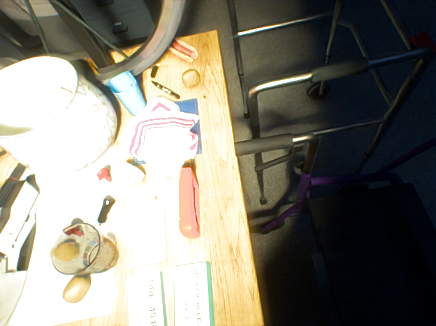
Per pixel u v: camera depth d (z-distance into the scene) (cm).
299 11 205.0
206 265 58.0
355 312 71.0
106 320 56.4
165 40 68.3
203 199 64.7
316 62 181.7
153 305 56.2
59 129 57.0
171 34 67.1
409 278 72.6
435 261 73.6
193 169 67.8
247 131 166.4
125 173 67.4
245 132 166.3
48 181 73.3
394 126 153.6
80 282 56.3
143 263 60.1
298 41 192.2
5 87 65.3
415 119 153.6
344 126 92.7
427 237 76.1
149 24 195.1
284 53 189.3
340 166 148.1
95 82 77.4
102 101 65.5
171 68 85.1
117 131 77.4
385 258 75.3
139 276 59.1
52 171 63.3
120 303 57.4
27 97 70.7
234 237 59.8
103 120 64.5
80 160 63.3
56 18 198.4
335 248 78.2
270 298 125.7
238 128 168.4
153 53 71.2
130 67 74.5
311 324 119.2
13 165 77.4
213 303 54.8
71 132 58.8
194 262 58.7
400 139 149.8
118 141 75.8
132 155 69.9
